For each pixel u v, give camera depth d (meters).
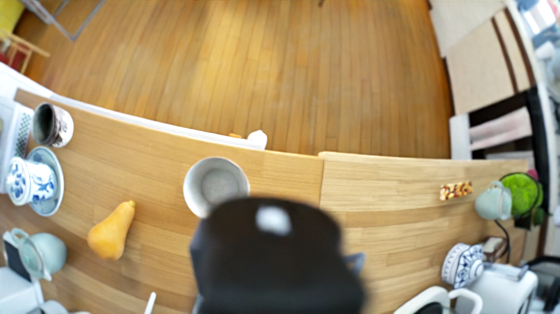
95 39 1.331
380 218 0.351
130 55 1.333
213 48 1.433
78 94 1.177
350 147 1.332
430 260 0.324
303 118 1.355
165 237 0.294
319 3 1.657
